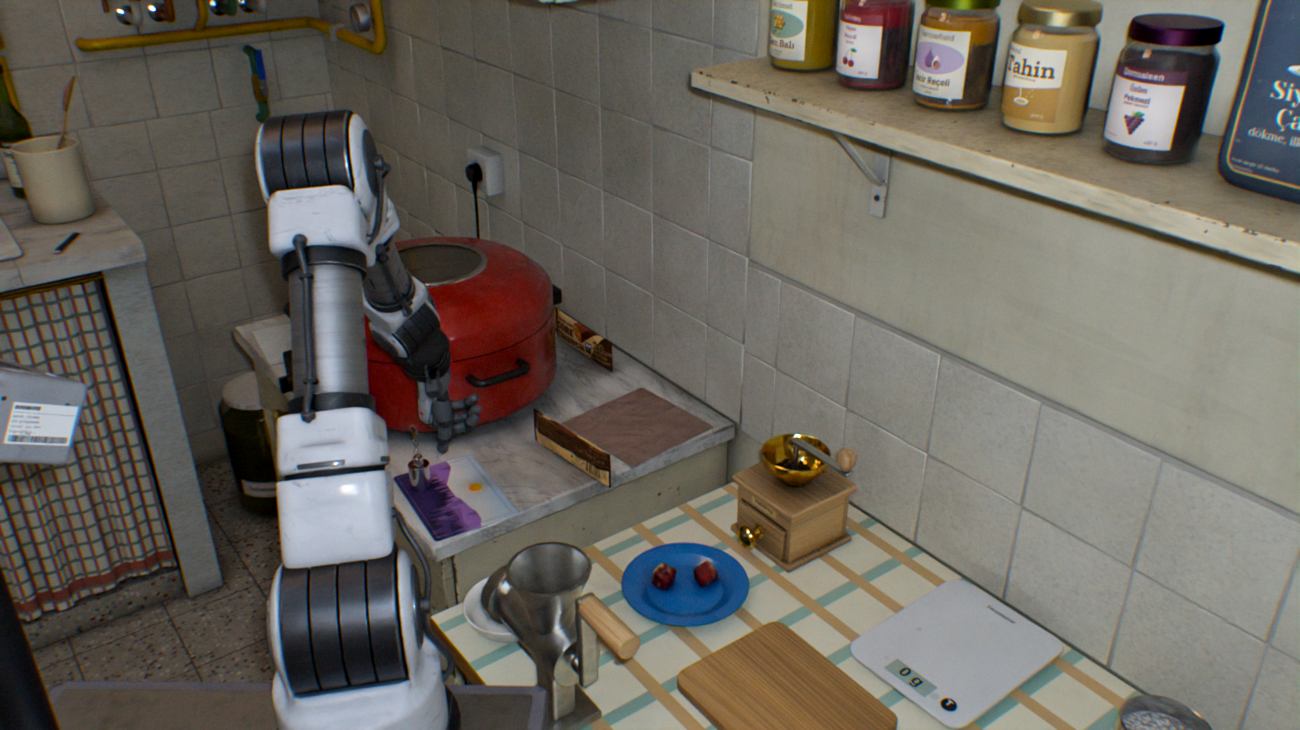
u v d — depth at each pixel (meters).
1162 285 1.113
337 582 0.924
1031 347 1.268
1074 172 0.930
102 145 2.614
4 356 2.153
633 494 1.744
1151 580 1.224
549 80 1.968
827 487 1.483
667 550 1.488
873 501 1.570
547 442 1.717
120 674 2.355
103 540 2.411
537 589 1.183
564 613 1.145
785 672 1.285
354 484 0.936
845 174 1.433
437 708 1.000
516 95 2.083
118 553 2.457
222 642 2.439
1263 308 1.037
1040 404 1.278
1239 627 1.152
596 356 1.977
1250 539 1.112
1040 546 1.339
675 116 1.691
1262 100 0.849
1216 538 1.142
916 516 1.505
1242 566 1.128
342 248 0.997
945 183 1.302
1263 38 0.838
